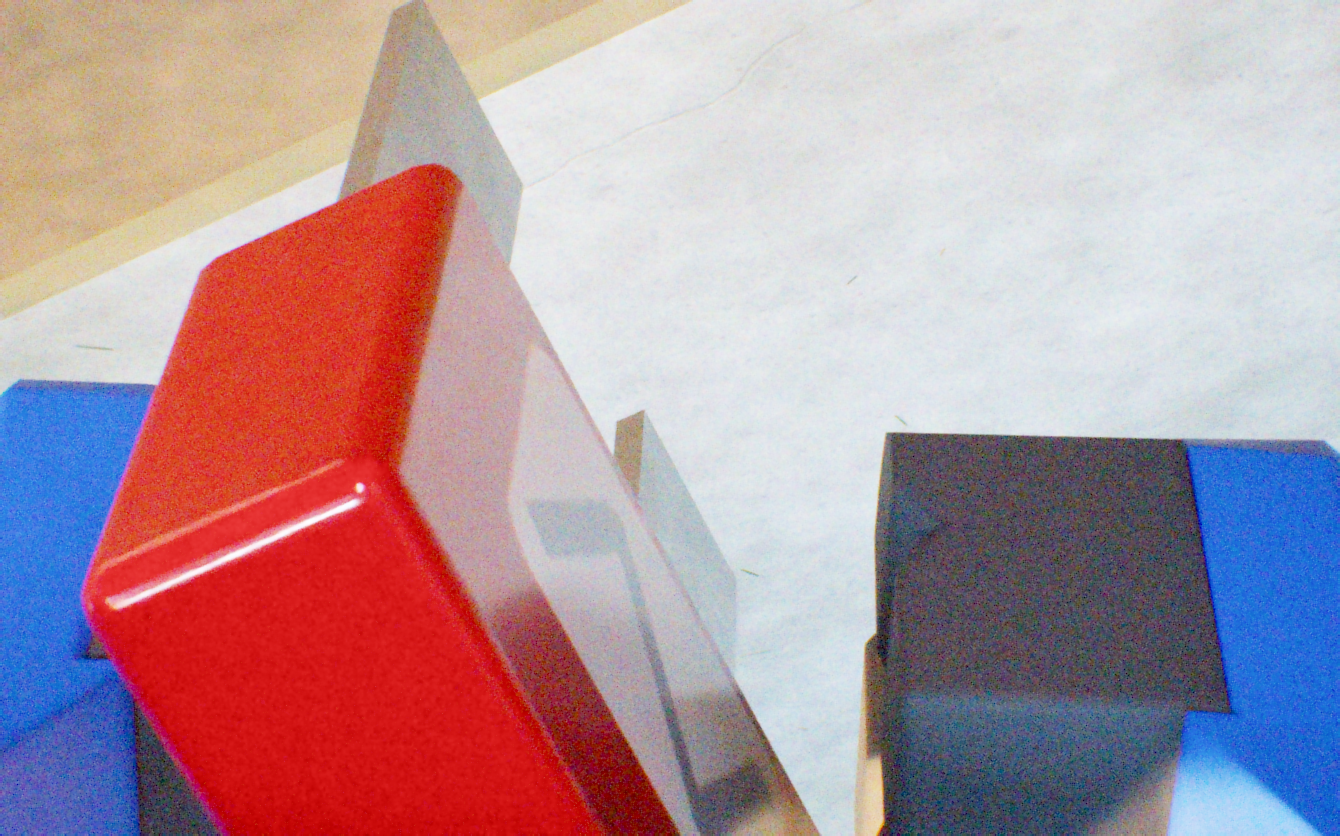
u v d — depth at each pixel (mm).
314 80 204
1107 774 103
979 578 107
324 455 87
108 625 88
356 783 89
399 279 97
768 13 1704
